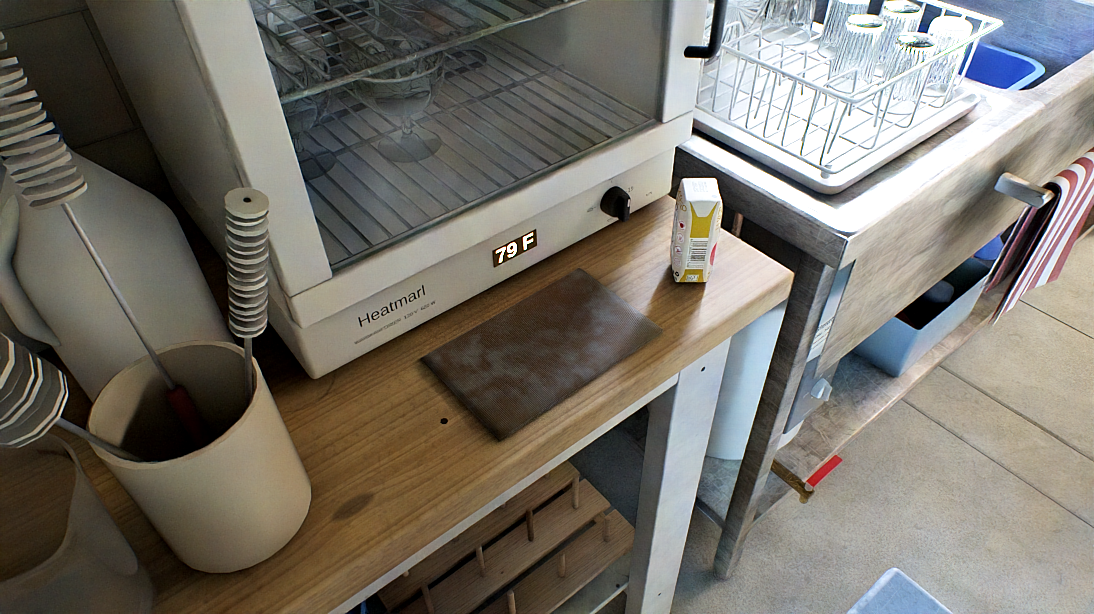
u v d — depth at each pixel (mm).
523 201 670
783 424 1110
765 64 866
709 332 713
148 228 537
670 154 811
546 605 1198
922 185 877
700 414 926
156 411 530
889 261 958
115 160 865
